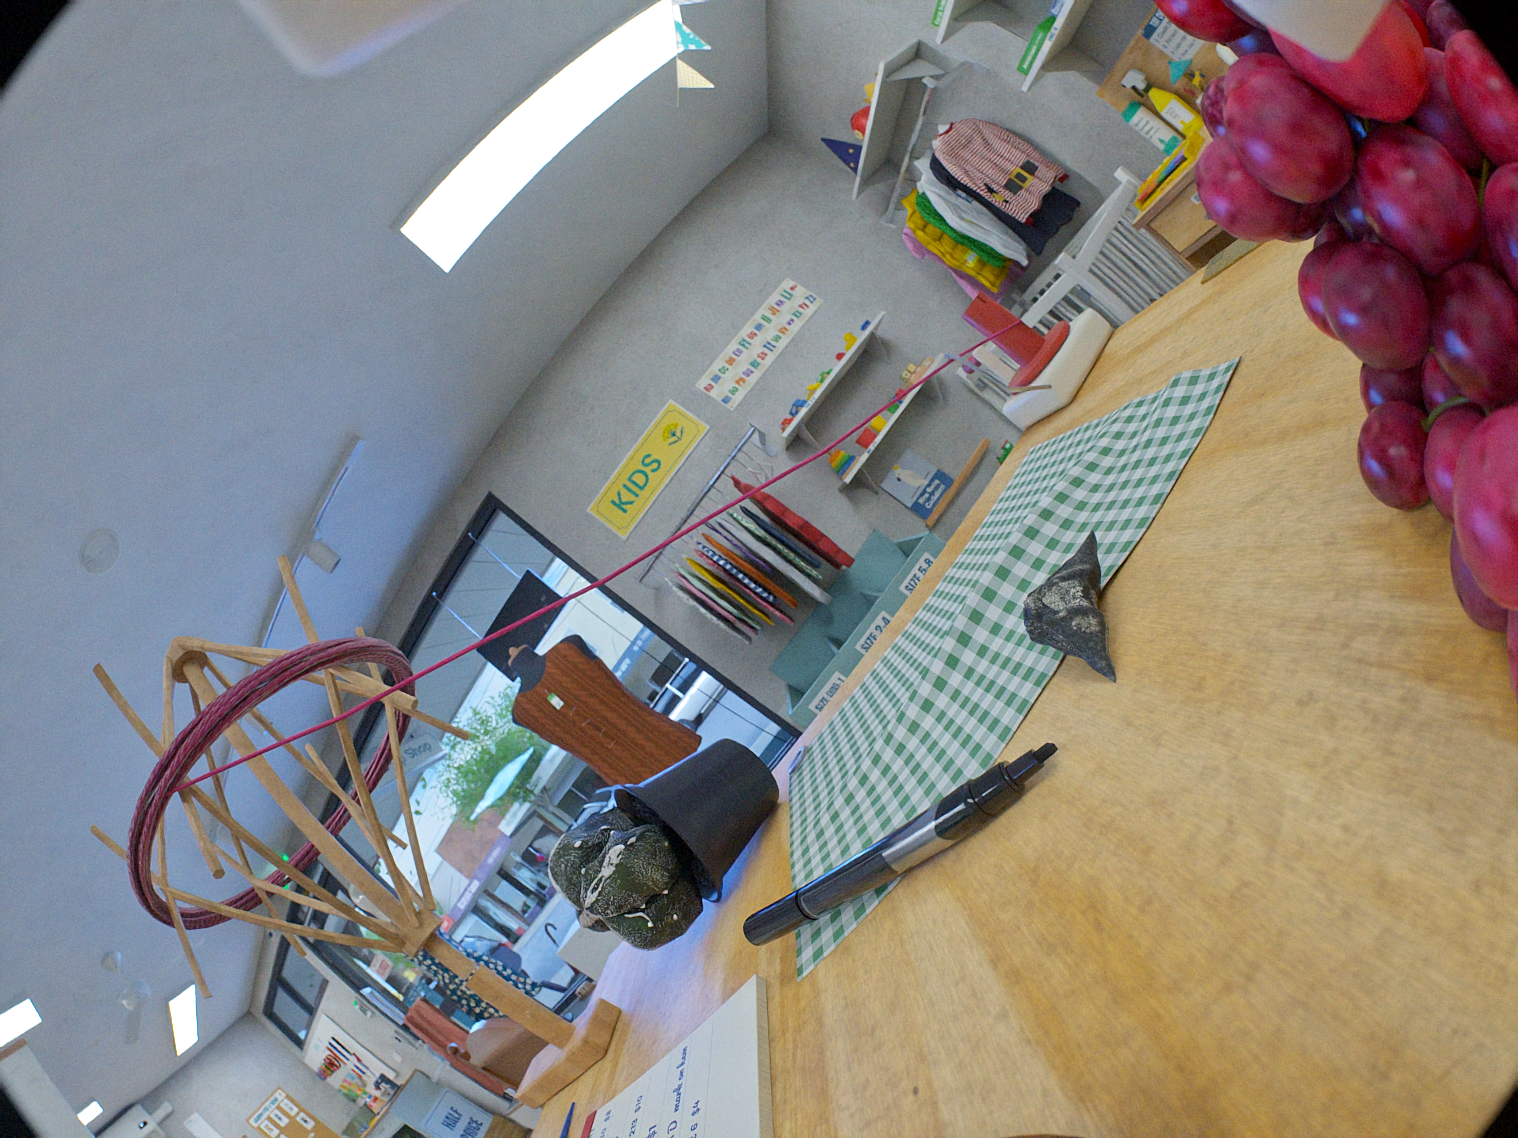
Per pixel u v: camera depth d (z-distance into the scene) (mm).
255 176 604
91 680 760
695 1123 134
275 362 1013
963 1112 77
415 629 2337
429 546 2294
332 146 723
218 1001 1928
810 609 2259
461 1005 1961
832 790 299
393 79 706
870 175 1969
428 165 1010
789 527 2006
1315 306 65
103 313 443
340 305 1100
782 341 2225
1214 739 94
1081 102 1099
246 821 1858
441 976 1959
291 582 281
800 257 2216
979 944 118
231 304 774
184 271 594
